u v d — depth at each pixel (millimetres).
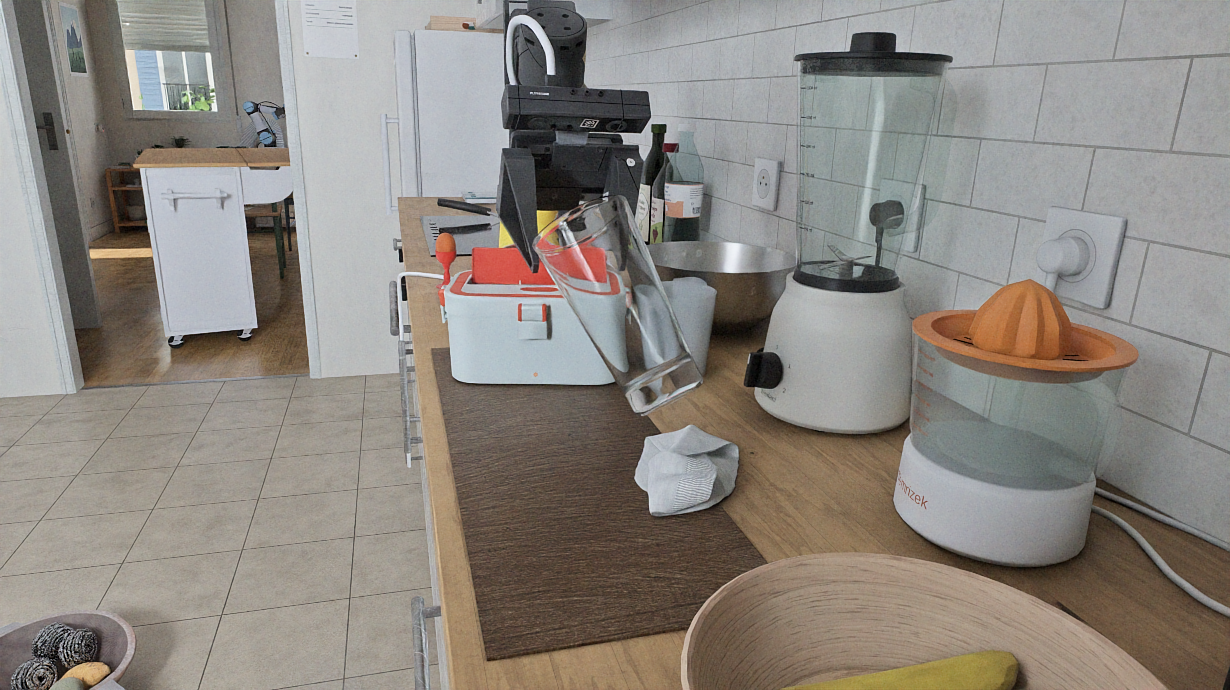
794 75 1241
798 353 812
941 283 933
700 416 858
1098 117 715
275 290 5077
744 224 1447
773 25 1298
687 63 1675
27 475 2576
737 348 1101
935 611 475
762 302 1102
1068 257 717
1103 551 613
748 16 1385
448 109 2652
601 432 804
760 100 1358
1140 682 391
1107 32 701
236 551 2181
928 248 952
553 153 685
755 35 1363
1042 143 777
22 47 3714
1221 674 481
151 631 1850
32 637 1694
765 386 830
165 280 3757
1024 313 570
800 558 483
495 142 2725
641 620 513
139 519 2330
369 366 3578
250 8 7063
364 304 3489
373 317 3517
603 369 925
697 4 1604
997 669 421
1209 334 628
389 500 2478
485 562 573
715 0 1517
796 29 1227
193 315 3855
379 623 1899
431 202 2544
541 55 687
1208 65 617
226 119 7238
